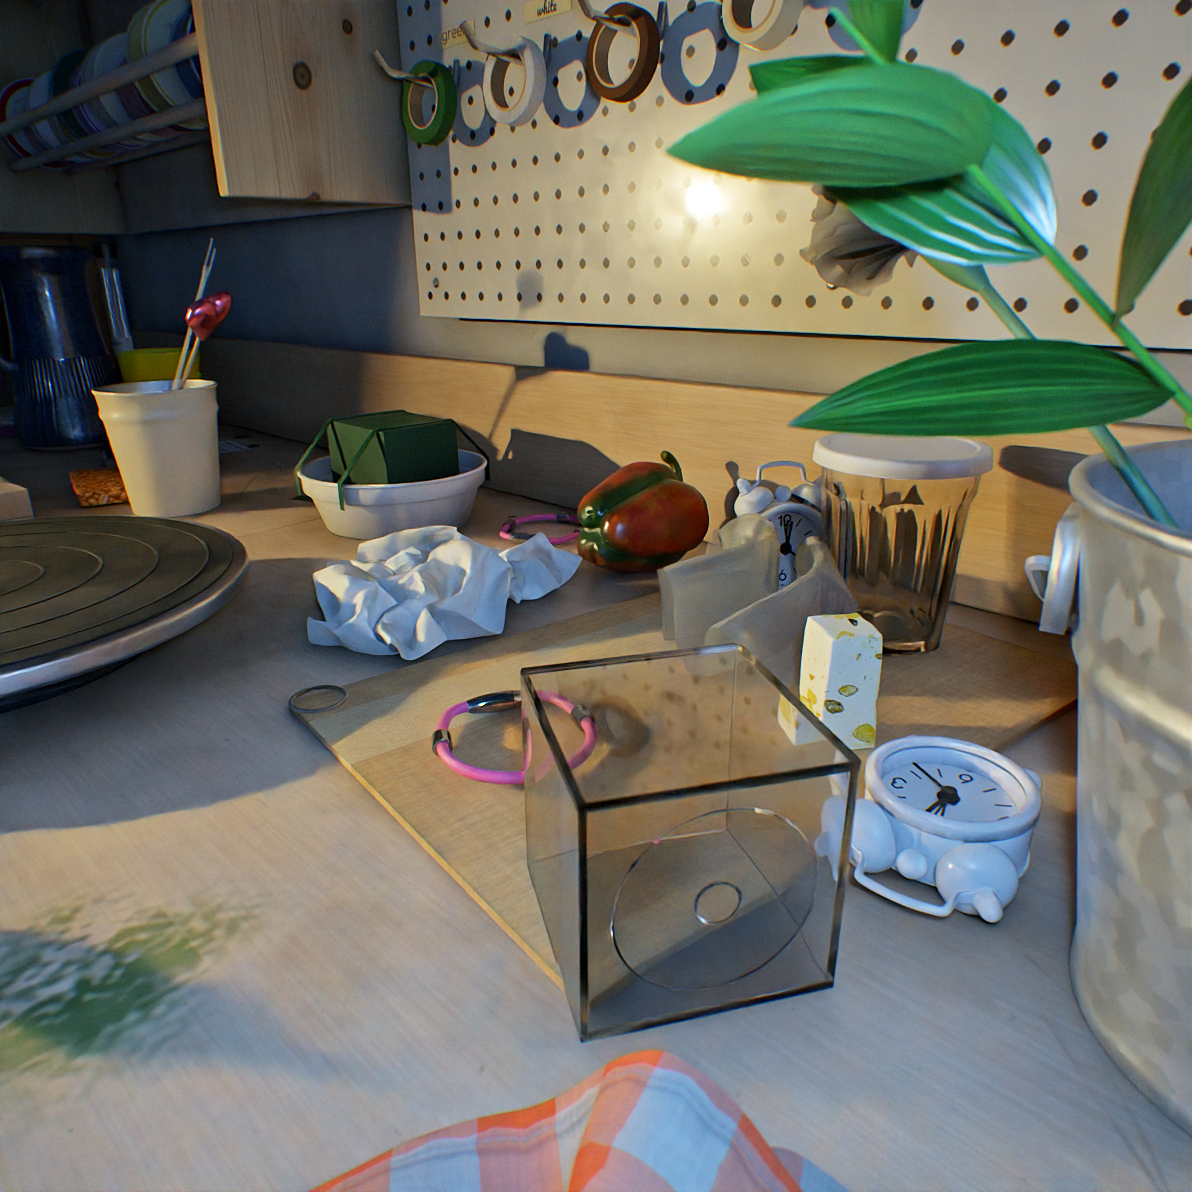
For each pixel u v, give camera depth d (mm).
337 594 505
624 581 595
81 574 495
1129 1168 205
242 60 693
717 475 649
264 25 698
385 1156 202
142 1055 239
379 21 764
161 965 269
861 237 273
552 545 675
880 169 116
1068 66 424
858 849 294
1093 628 212
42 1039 244
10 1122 220
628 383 688
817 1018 247
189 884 306
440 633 474
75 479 853
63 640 405
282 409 1108
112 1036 244
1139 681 194
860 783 352
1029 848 318
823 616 377
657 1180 158
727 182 570
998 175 130
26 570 503
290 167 739
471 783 356
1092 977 240
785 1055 236
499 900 289
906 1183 203
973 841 284
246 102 702
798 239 545
